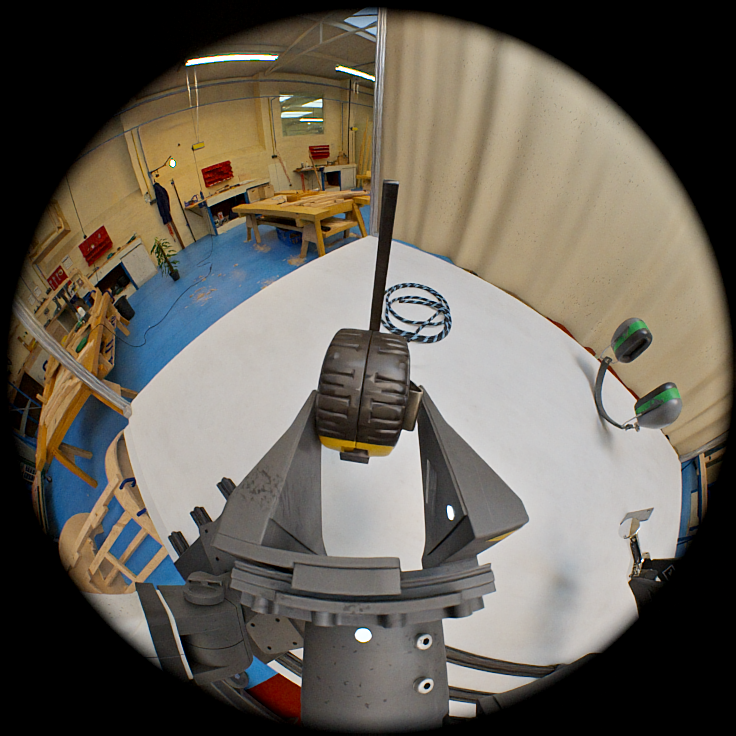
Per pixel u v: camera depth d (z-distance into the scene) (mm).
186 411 301
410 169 445
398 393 85
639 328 197
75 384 572
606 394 341
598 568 128
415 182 472
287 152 3452
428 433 90
